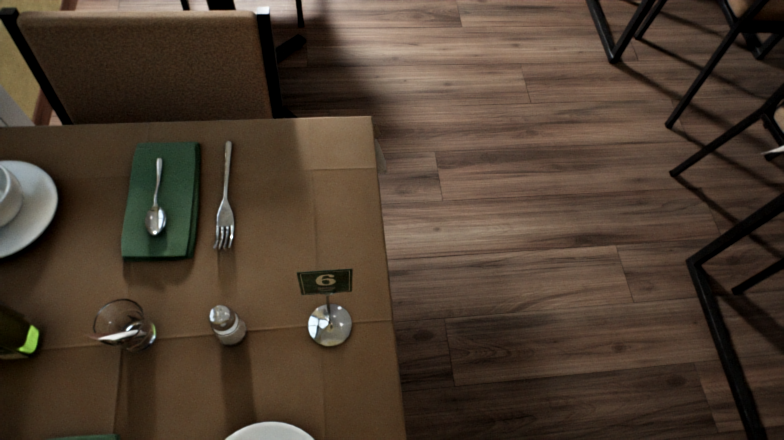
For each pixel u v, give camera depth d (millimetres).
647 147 1894
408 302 1546
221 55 886
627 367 1519
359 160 855
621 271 1658
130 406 658
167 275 739
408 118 1852
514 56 2036
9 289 709
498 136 1853
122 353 686
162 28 834
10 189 700
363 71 1930
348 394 689
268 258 764
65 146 816
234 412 666
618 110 1961
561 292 1606
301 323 726
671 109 1988
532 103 1937
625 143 1893
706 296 1610
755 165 1903
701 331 1591
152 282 732
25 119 1366
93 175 798
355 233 795
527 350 1514
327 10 2053
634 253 1691
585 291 1615
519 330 1539
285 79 1879
